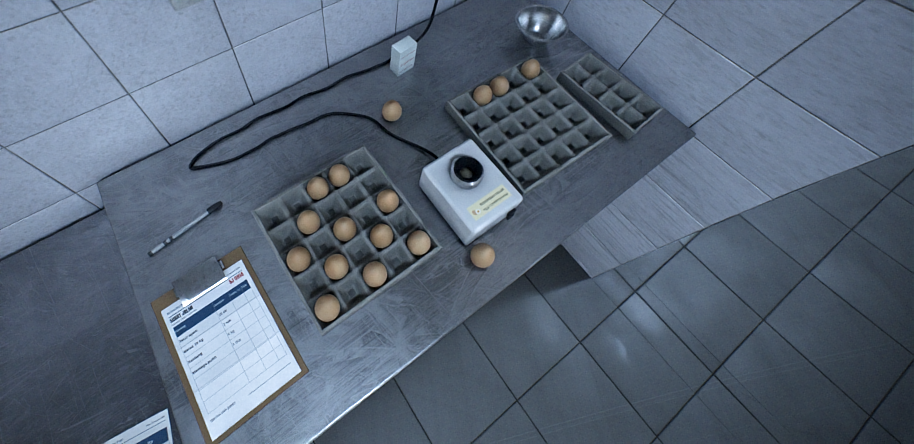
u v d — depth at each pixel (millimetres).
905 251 1657
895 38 638
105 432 709
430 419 1330
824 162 778
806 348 1468
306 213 756
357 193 831
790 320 1512
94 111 740
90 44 646
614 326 1484
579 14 1070
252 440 626
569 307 1515
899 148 691
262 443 624
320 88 975
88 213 928
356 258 767
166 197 827
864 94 692
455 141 907
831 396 1399
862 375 1434
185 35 733
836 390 1408
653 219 1178
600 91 970
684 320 1500
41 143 726
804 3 696
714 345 1461
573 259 1607
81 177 837
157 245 776
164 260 762
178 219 803
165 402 731
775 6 728
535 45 1041
